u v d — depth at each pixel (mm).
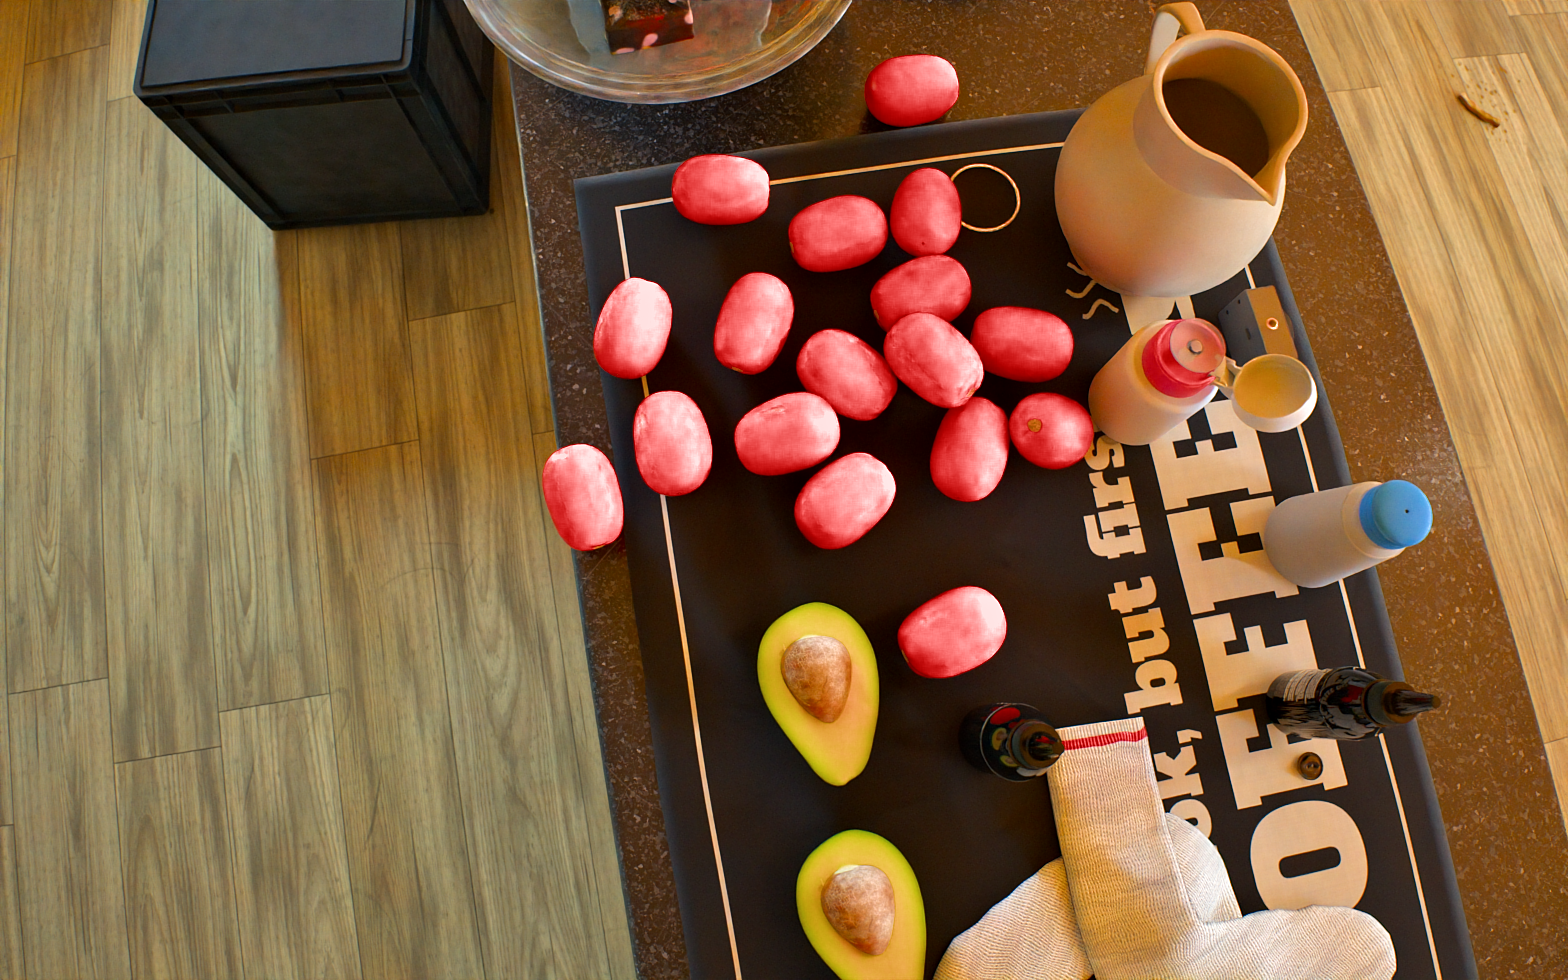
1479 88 1770
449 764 1474
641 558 630
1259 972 558
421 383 1613
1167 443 649
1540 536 1565
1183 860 571
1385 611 624
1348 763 602
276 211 1610
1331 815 594
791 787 598
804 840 591
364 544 1551
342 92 1326
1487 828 594
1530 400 1622
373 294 1650
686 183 643
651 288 629
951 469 599
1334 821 593
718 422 651
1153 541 634
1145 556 632
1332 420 652
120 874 1428
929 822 593
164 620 1519
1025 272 677
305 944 1409
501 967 1406
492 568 1543
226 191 1696
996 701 610
